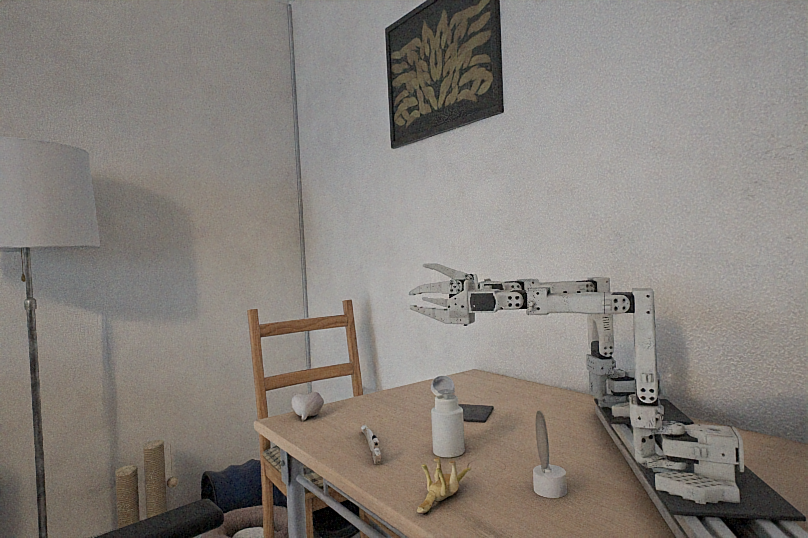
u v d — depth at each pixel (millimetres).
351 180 2125
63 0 1961
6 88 1860
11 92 1868
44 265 1920
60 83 1952
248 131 2367
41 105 1918
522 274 1418
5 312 1855
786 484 757
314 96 2345
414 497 757
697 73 1033
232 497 2083
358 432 1044
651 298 653
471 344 1598
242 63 2353
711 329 1037
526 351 1422
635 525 660
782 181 930
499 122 1456
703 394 1056
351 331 1963
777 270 943
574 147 1265
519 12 1380
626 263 1172
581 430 1001
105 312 2032
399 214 1867
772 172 941
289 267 2482
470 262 1581
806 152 901
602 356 945
